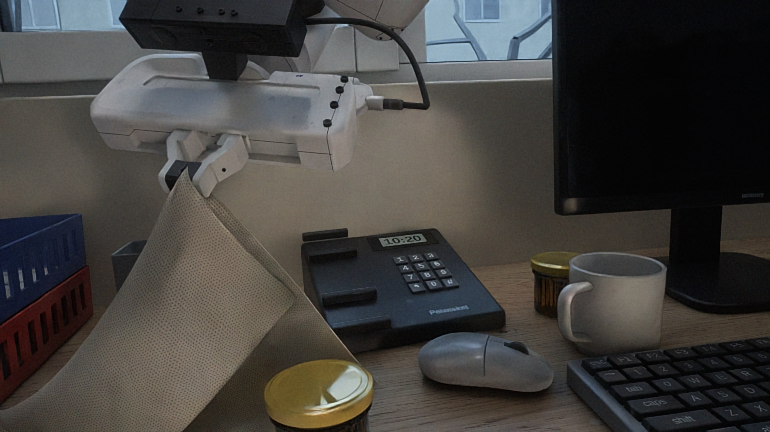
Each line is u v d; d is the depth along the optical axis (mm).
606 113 560
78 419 330
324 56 842
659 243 818
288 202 696
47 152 630
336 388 309
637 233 807
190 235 326
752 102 571
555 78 561
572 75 552
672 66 559
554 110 569
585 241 793
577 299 459
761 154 579
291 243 707
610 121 561
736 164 578
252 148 370
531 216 768
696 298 558
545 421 369
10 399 438
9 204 633
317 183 699
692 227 675
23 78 766
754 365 391
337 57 846
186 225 325
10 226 600
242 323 342
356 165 705
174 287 324
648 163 570
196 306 330
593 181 567
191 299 328
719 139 573
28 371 473
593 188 568
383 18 427
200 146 373
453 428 366
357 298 536
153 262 322
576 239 789
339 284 565
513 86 725
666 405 344
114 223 659
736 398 349
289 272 714
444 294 554
